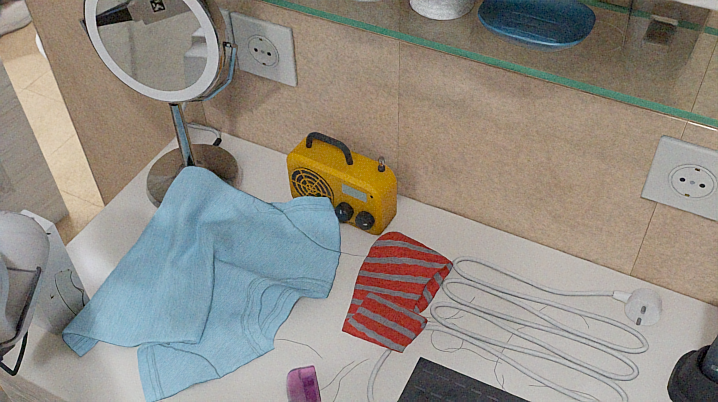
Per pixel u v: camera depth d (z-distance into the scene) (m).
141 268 0.907
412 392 0.800
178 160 1.025
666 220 0.823
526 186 0.887
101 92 1.180
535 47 0.627
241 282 0.881
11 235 0.564
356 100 0.926
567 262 0.915
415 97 0.877
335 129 0.979
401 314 0.845
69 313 0.869
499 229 0.958
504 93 0.813
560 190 0.867
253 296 0.874
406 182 0.982
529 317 0.863
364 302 0.861
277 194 1.005
